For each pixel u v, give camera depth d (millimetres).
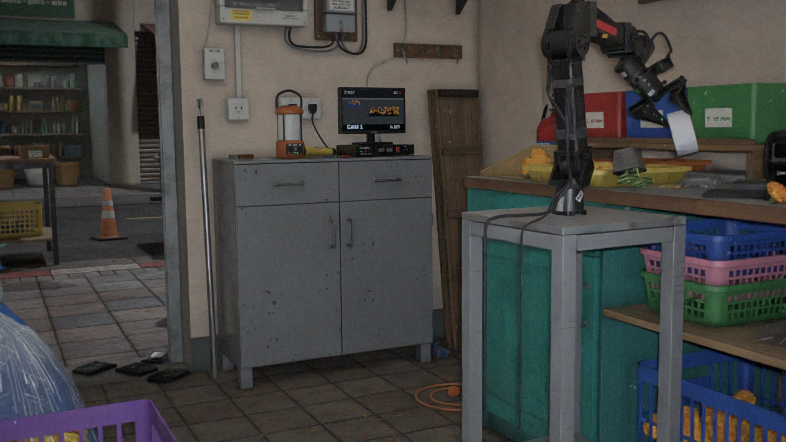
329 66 3492
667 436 1775
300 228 3152
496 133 3698
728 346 1739
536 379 2349
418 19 3652
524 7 3454
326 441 2601
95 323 4226
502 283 2478
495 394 2549
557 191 1796
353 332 3291
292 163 3114
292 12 3320
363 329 3309
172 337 3482
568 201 1780
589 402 2133
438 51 3689
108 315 4404
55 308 4593
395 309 3363
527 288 2363
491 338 2552
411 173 3336
